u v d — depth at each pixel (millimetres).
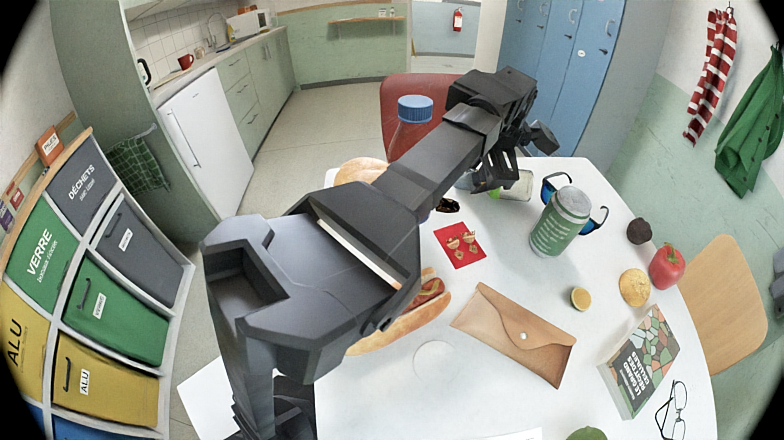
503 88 221
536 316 284
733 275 218
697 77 490
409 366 256
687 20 376
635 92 901
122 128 606
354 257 146
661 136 871
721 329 212
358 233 145
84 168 397
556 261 348
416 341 277
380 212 151
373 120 2185
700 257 355
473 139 191
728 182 426
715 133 479
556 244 314
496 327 266
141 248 741
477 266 348
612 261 339
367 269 140
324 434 195
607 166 1352
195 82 879
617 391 182
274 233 133
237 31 1761
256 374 97
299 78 2762
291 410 263
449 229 391
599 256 349
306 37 2380
